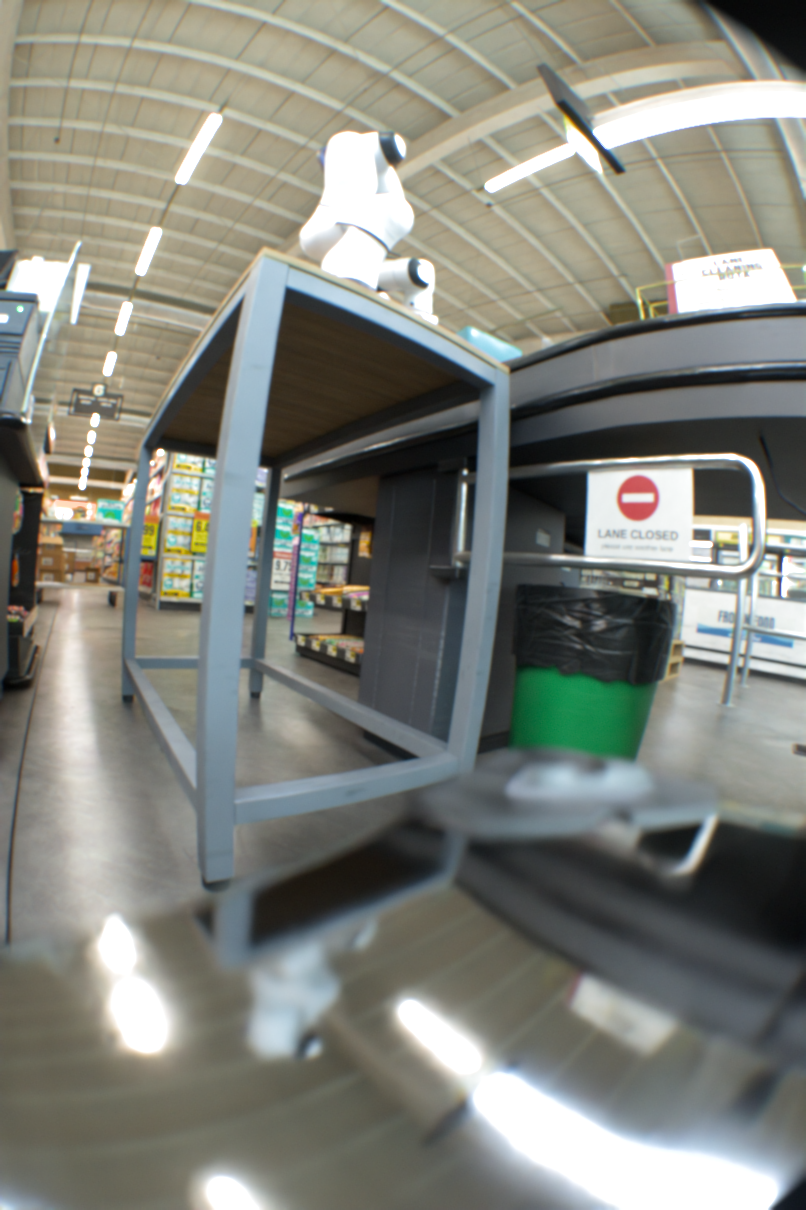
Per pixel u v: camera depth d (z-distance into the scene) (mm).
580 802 113
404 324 549
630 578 2517
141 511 1225
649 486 556
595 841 95
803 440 352
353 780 608
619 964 51
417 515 1023
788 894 53
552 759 130
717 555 5216
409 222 623
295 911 70
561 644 787
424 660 996
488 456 684
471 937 64
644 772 122
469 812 108
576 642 765
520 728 899
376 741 1157
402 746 852
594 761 131
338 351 682
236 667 488
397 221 610
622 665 727
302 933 64
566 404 627
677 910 62
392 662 1086
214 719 481
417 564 1022
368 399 885
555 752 157
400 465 1035
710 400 417
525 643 873
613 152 837
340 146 573
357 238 628
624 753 770
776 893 55
